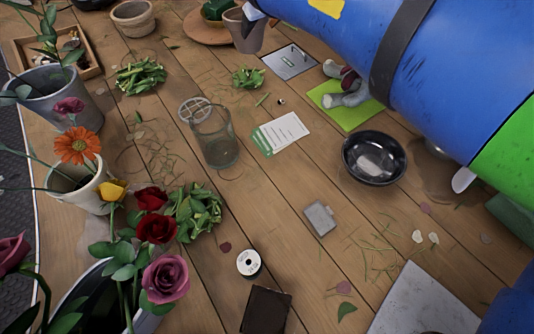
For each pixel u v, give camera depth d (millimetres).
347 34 215
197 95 1000
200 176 796
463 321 573
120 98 998
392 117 919
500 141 144
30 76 805
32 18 1341
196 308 594
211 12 1168
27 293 1429
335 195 752
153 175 800
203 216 685
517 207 646
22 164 1864
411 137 867
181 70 1088
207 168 811
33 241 1561
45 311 460
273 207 734
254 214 723
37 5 1418
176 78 1059
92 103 865
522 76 133
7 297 1434
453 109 158
